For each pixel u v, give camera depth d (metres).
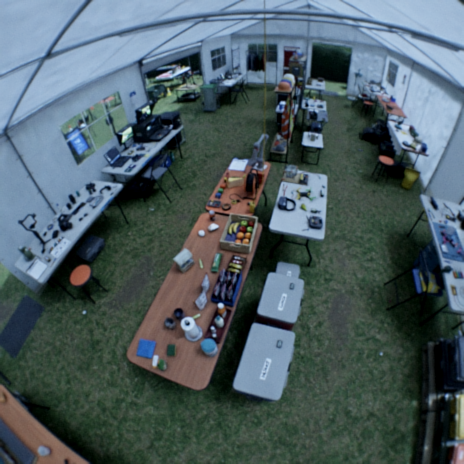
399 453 1.421
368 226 3.456
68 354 2.397
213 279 2.213
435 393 1.638
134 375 2.262
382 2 1.382
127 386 2.175
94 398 2.060
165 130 4.419
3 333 2.516
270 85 8.783
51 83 2.017
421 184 4.061
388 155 4.762
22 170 2.455
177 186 4.458
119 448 1.700
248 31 7.396
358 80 7.377
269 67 8.234
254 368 1.680
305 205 2.727
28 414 1.314
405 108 4.994
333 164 4.652
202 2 2.207
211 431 1.860
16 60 1.047
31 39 0.954
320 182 3.081
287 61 7.684
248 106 7.180
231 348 2.444
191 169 4.816
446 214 2.495
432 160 3.637
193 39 5.063
